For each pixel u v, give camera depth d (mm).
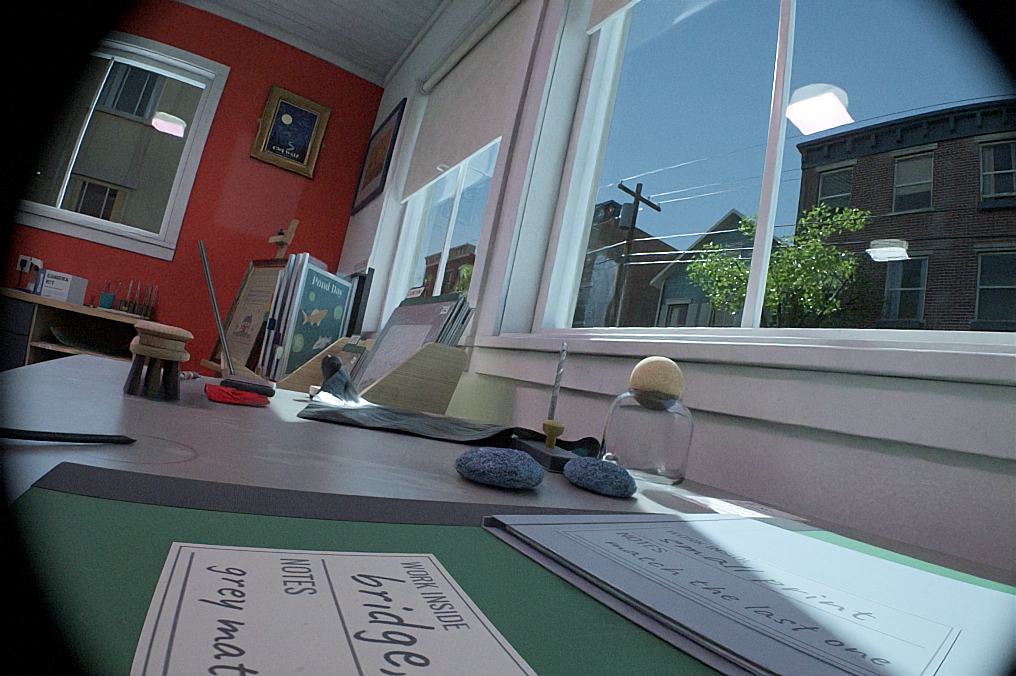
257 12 2571
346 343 1574
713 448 657
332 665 84
